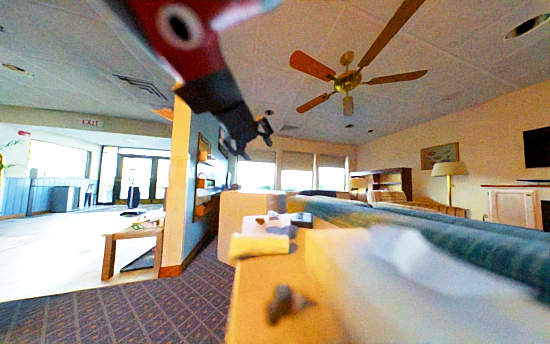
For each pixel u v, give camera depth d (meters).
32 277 0.932
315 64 1.062
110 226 2.015
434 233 0.250
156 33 0.133
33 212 2.582
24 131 2.427
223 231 1.151
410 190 2.704
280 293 0.137
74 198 3.068
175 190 1.006
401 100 1.921
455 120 2.189
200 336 0.589
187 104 0.216
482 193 1.910
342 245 0.171
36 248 1.330
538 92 1.566
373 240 0.155
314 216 0.573
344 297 0.119
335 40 1.132
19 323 0.631
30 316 0.665
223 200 1.177
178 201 1.008
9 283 0.875
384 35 0.843
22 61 1.379
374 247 0.153
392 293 0.096
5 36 1.141
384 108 2.119
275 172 3.507
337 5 0.913
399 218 0.336
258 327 0.127
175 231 0.993
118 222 2.218
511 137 1.715
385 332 0.081
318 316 0.138
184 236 1.037
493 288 0.084
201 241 1.418
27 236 1.611
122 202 3.839
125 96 1.919
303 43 1.161
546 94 1.523
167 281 0.914
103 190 3.791
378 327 0.085
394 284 0.105
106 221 2.264
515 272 0.163
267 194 1.009
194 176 1.189
